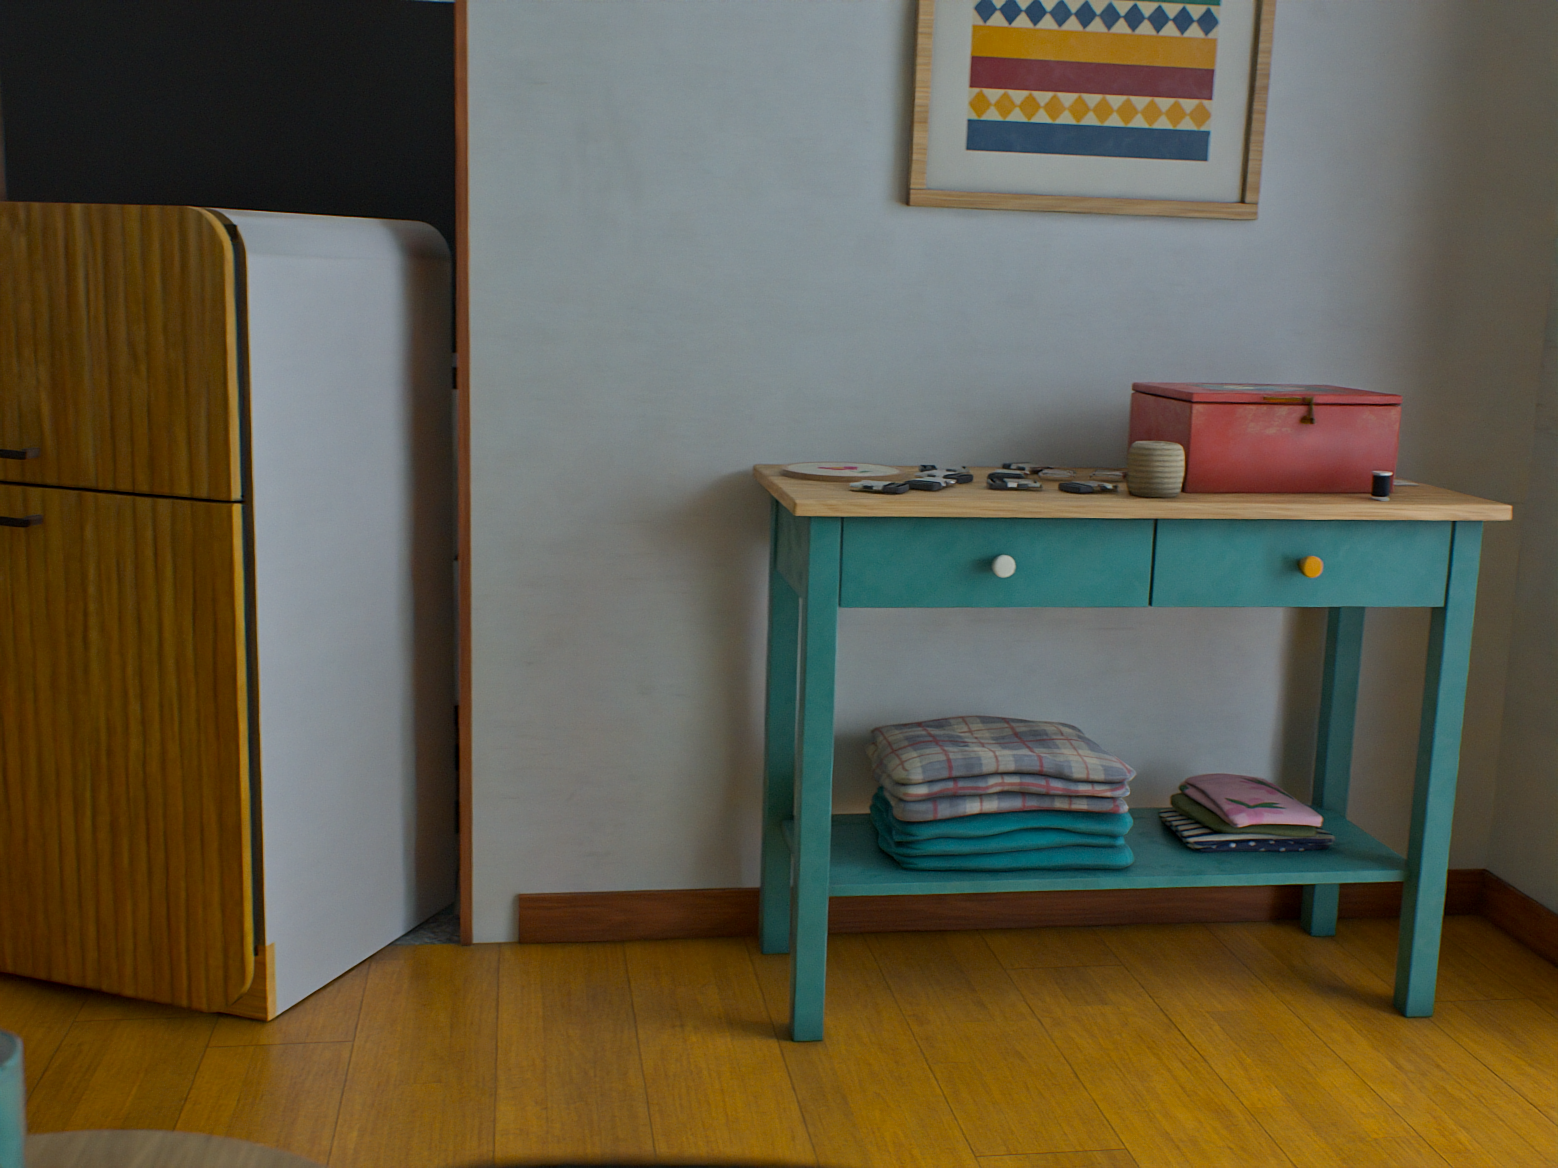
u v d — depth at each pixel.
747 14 2.489
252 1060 2.279
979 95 2.549
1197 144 2.613
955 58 2.534
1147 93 2.587
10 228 2.262
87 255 2.226
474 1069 2.271
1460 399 2.769
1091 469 2.649
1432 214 2.704
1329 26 2.623
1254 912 2.871
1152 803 2.819
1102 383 2.673
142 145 2.963
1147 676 2.776
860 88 2.533
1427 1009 2.520
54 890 2.422
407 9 2.987
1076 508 2.269
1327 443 2.420
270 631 2.312
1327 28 2.623
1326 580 2.372
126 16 2.921
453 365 3.116
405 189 3.042
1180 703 2.794
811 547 2.249
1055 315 2.642
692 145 2.512
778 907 2.664
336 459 2.419
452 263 3.077
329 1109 2.155
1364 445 2.432
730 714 2.681
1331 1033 2.458
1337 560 2.369
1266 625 2.791
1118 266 2.643
